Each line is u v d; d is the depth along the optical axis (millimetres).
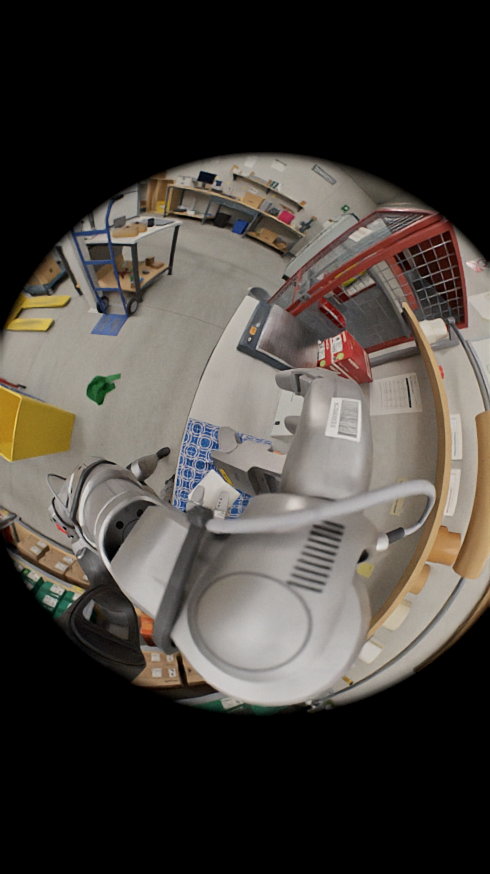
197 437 402
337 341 533
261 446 95
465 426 202
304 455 55
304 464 53
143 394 972
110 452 800
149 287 802
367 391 691
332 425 55
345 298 698
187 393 1178
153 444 1025
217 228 1020
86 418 654
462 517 136
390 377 562
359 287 733
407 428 461
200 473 401
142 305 822
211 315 1247
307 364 538
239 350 457
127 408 896
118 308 666
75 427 577
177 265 902
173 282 946
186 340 1142
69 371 471
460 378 211
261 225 1147
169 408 1100
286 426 193
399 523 371
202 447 408
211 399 424
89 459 63
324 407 63
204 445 411
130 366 880
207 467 412
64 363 408
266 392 516
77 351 489
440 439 232
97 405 721
